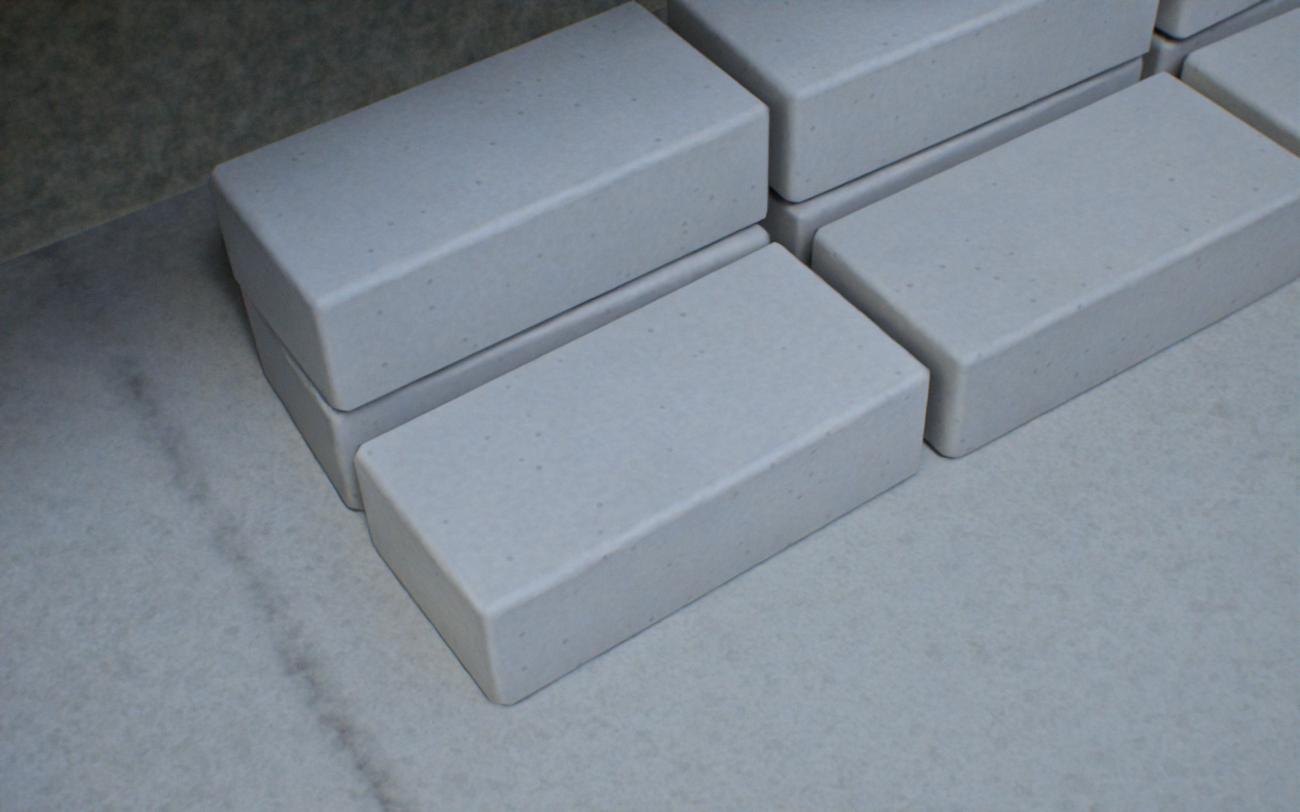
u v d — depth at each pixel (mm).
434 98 675
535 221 628
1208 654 617
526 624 585
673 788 588
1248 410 700
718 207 680
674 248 680
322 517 683
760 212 696
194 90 803
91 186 805
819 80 674
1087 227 694
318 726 613
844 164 706
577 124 659
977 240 692
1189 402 705
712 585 640
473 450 623
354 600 652
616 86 675
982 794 581
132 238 812
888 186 728
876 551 658
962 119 729
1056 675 614
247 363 747
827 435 626
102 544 678
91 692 628
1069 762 588
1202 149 726
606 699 615
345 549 670
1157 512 665
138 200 823
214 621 648
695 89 672
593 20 709
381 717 614
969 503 672
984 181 718
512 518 599
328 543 673
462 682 623
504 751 602
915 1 708
